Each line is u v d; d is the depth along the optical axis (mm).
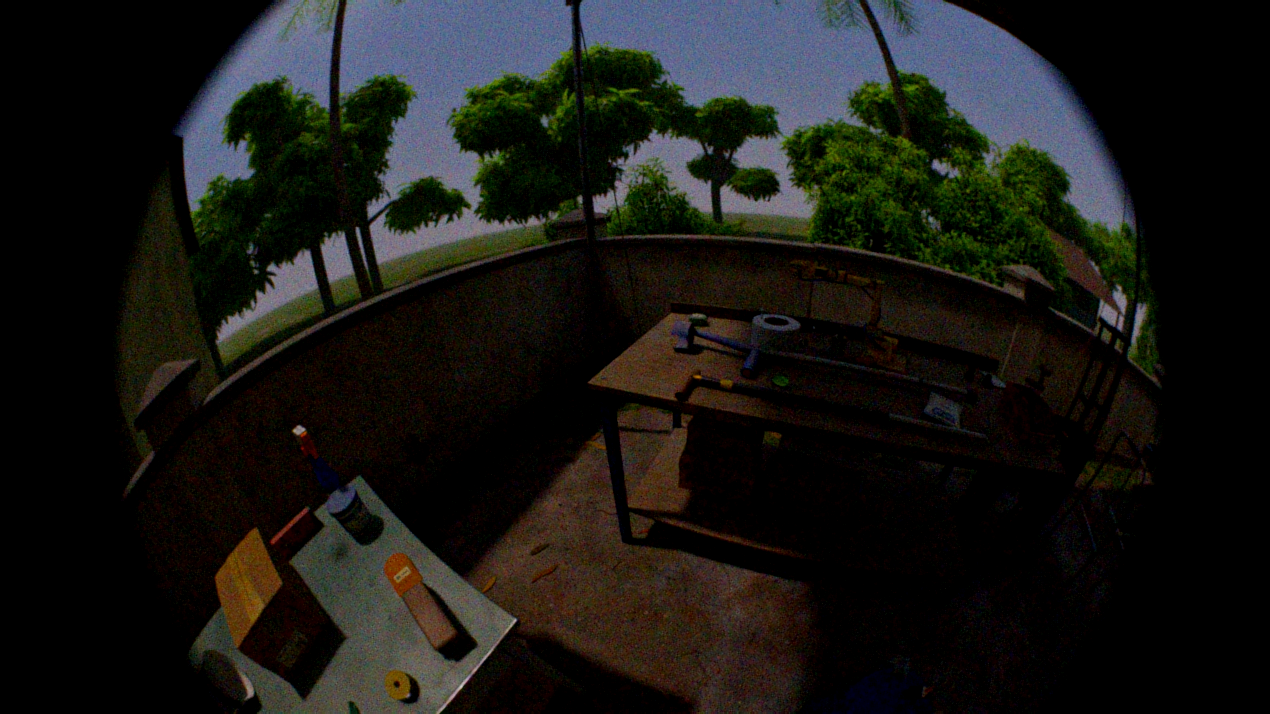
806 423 670
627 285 2314
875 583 931
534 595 1074
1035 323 956
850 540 943
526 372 1985
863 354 916
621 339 2573
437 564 443
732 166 15425
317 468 464
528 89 9309
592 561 1222
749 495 1166
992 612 540
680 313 1370
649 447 1844
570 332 2325
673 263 2080
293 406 749
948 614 665
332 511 418
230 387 477
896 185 2752
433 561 448
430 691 245
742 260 1868
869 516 1012
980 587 678
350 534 456
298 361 755
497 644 335
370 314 1008
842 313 1728
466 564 1178
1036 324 953
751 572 1113
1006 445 465
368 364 1051
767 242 1730
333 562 394
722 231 3874
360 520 466
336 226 7999
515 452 1857
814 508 1050
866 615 825
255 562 221
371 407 1088
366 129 6443
